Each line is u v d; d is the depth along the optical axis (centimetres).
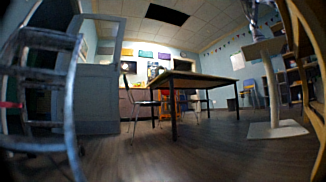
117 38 149.0
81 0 95.9
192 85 188.1
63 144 16.7
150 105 119.0
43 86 31.9
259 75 221.1
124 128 164.9
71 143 18.3
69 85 25.2
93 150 66.2
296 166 14.3
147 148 83.4
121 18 156.2
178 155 67.9
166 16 240.5
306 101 45.4
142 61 335.4
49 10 92.5
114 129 127.7
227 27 273.9
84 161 45.7
